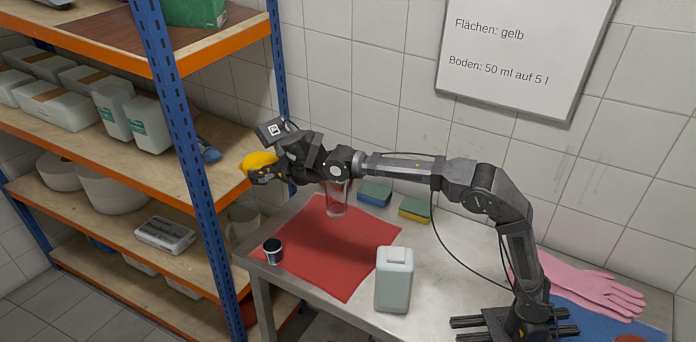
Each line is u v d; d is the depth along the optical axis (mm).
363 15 1126
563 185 1115
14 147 1980
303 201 1364
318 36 1228
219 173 1384
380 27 1120
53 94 1548
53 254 2235
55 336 2017
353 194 1393
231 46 1140
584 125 1010
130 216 1837
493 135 1131
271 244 1169
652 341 1036
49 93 1552
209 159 1397
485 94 1064
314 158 884
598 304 1098
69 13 1190
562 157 1076
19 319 2084
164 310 1997
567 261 1206
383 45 1144
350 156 870
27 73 1767
